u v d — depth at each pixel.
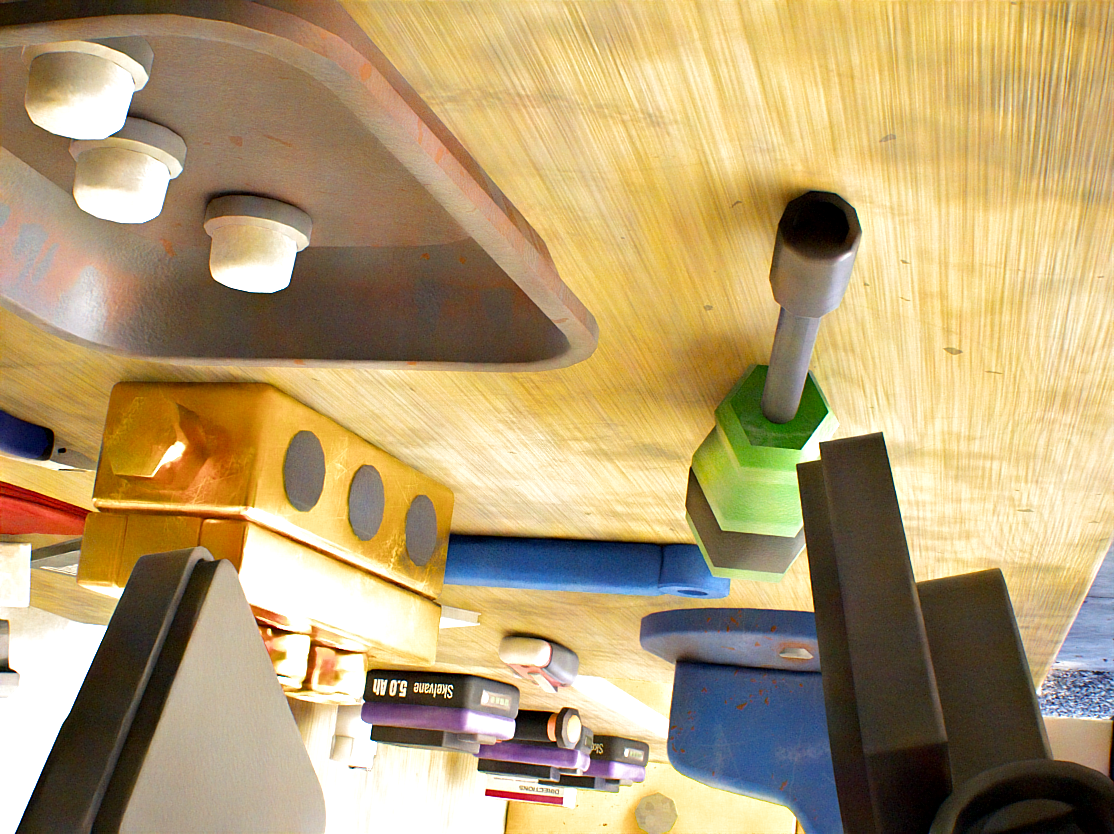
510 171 0.313
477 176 0.269
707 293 0.366
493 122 0.292
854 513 0.122
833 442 0.131
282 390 0.491
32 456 0.574
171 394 0.490
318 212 0.313
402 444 0.540
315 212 0.313
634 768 1.945
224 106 0.270
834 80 0.260
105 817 0.113
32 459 0.575
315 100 0.264
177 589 0.135
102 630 1.293
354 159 0.286
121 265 0.344
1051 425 0.431
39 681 1.203
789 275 0.308
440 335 0.332
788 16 0.242
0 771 1.153
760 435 0.383
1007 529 0.558
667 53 0.259
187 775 0.125
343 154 0.285
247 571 0.469
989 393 0.411
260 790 0.139
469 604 0.876
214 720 0.132
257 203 0.305
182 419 0.472
